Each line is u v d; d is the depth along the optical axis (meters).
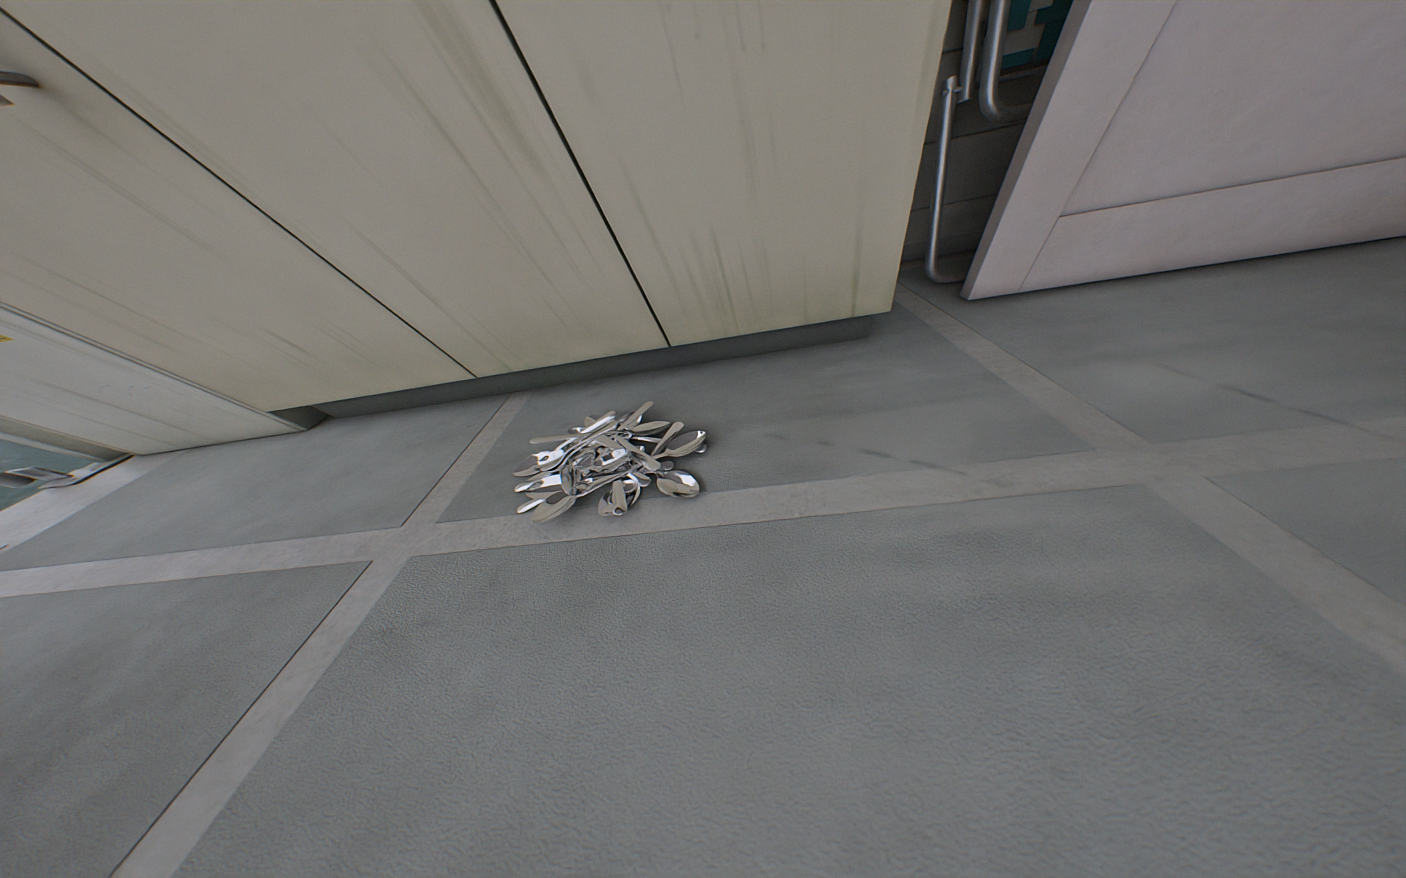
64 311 0.426
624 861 0.182
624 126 0.304
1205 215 0.495
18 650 0.368
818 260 0.418
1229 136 0.422
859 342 0.576
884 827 0.176
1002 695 0.207
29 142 0.293
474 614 0.309
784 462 0.389
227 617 0.354
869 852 0.171
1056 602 0.239
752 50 0.269
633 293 0.444
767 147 0.321
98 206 0.335
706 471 0.400
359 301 0.434
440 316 0.458
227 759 0.253
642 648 0.262
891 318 0.625
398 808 0.214
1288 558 0.237
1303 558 0.236
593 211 0.360
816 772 0.195
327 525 0.442
